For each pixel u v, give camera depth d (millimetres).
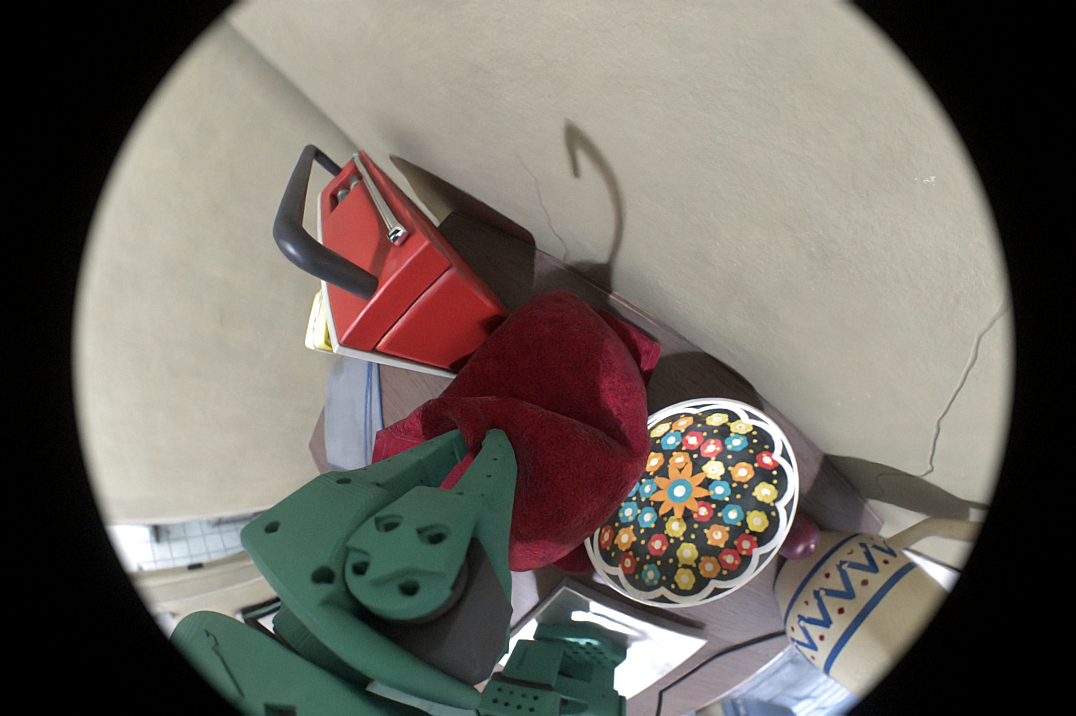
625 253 144
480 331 163
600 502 98
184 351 136
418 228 89
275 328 289
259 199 165
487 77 66
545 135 89
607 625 128
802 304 68
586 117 68
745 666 76
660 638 112
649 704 88
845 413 79
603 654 108
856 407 69
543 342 144
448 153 151
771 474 112
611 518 144
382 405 246
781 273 68
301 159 83
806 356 86
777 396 136
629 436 115
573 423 109
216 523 560
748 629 97
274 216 199
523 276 232
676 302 150
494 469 71
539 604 160
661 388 180
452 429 112
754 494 121
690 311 146
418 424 103
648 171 76
